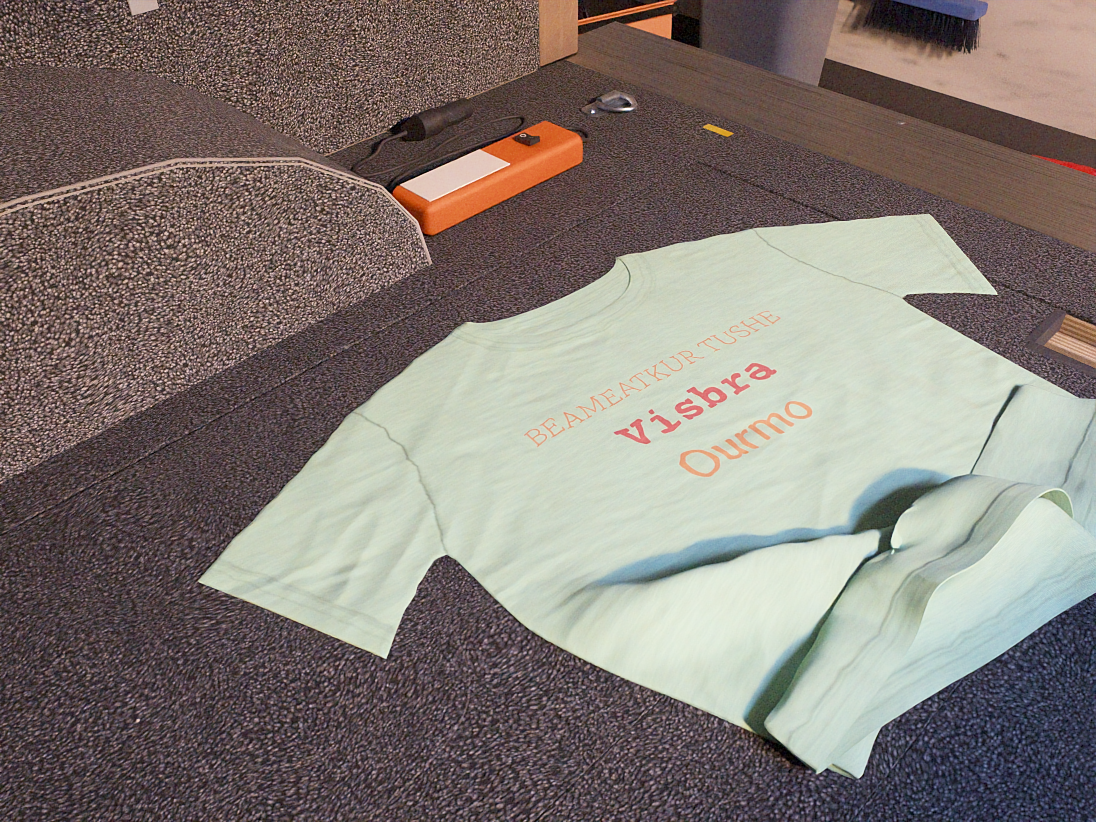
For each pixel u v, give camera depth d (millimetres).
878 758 452
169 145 611
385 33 913
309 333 712
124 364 623
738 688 479
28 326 566
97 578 541
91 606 527
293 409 648
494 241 805
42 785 449
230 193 620
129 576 542
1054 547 515
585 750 458
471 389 657
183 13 769
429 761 455
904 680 470
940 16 2217
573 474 593
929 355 676
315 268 698
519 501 577
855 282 746
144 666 497
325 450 614
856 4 2403
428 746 461
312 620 514
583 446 612
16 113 632
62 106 646
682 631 495
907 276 751
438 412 639
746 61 2382
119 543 561
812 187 864
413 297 745
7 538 565
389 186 879
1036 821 428
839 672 469
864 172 884
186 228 610
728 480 587
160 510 580
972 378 656
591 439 617
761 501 574
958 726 464
